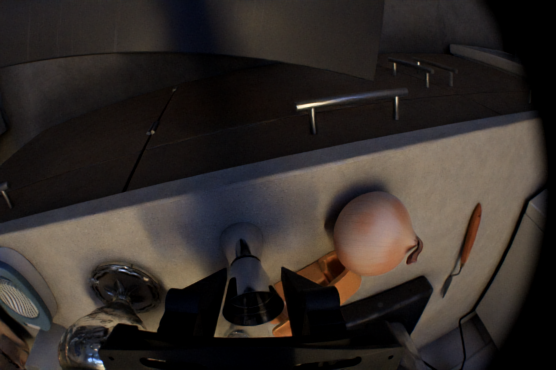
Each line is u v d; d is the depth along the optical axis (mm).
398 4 905
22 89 947
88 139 577
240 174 256
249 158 322
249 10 200
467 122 261
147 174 341
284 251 286
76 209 263
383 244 201
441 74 563
